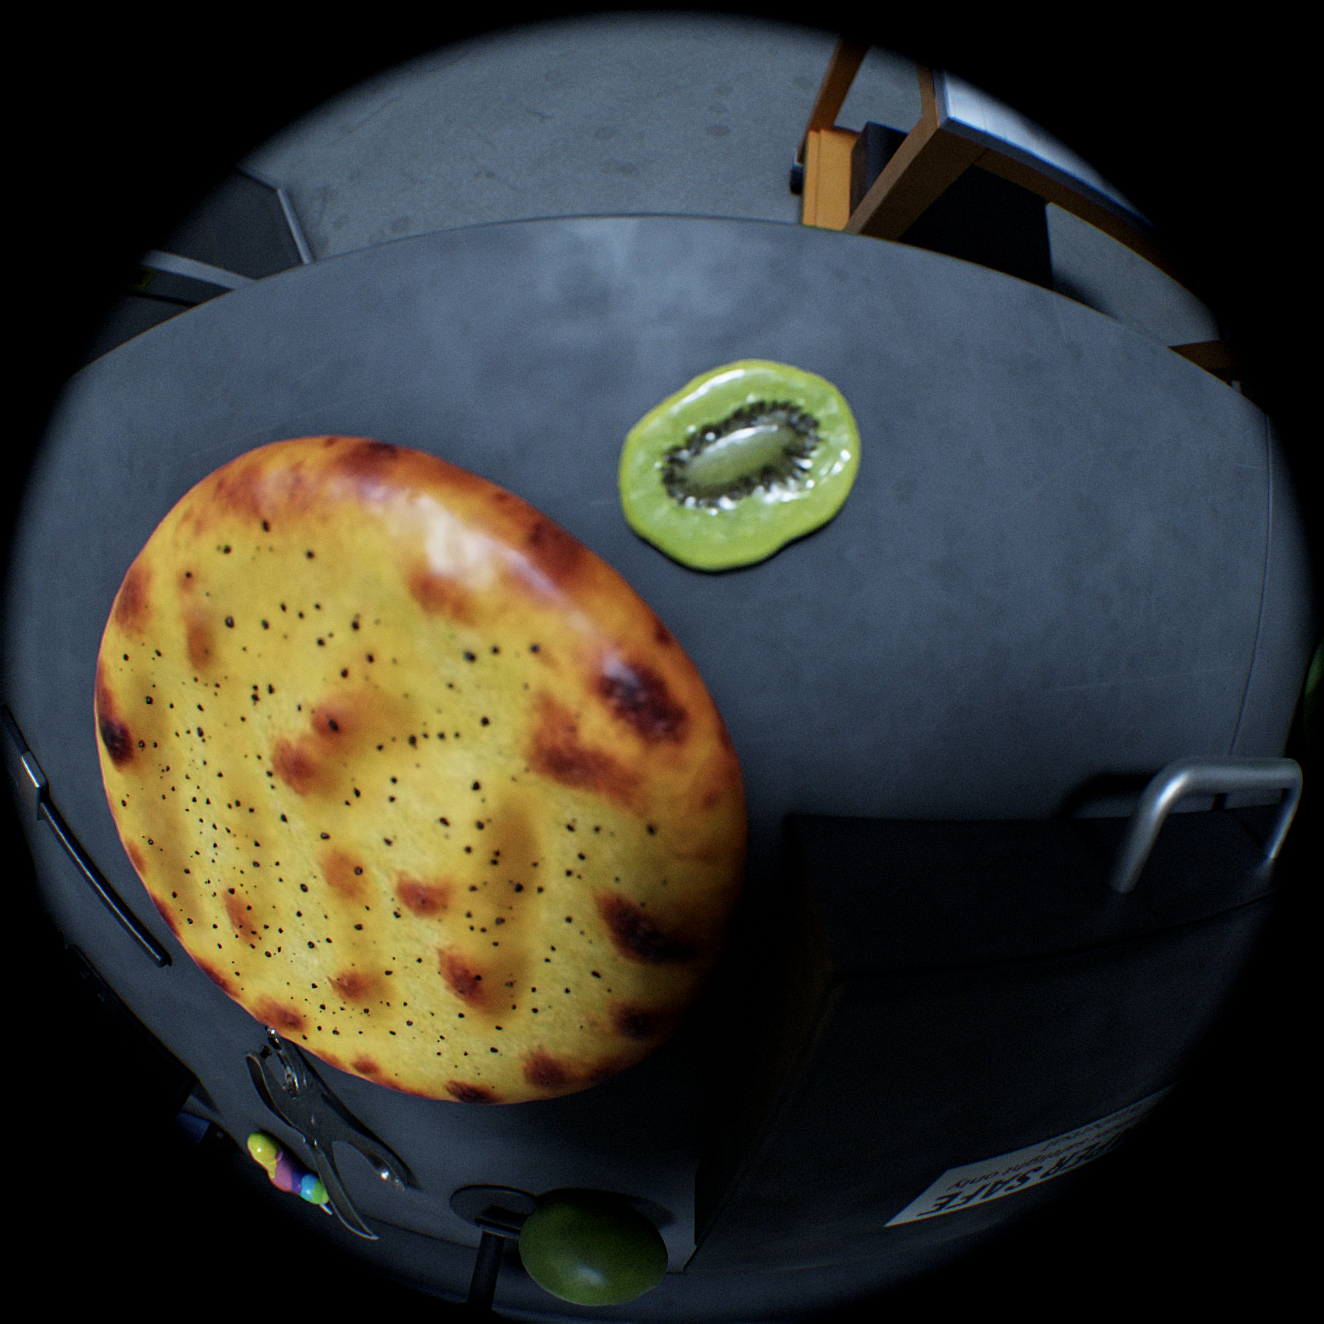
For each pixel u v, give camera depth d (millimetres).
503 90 684
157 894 143
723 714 137
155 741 132
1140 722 134
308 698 124
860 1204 110
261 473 105
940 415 115
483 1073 156
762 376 110
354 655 121
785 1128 93
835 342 112
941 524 123
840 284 108
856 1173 102
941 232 509
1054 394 111
